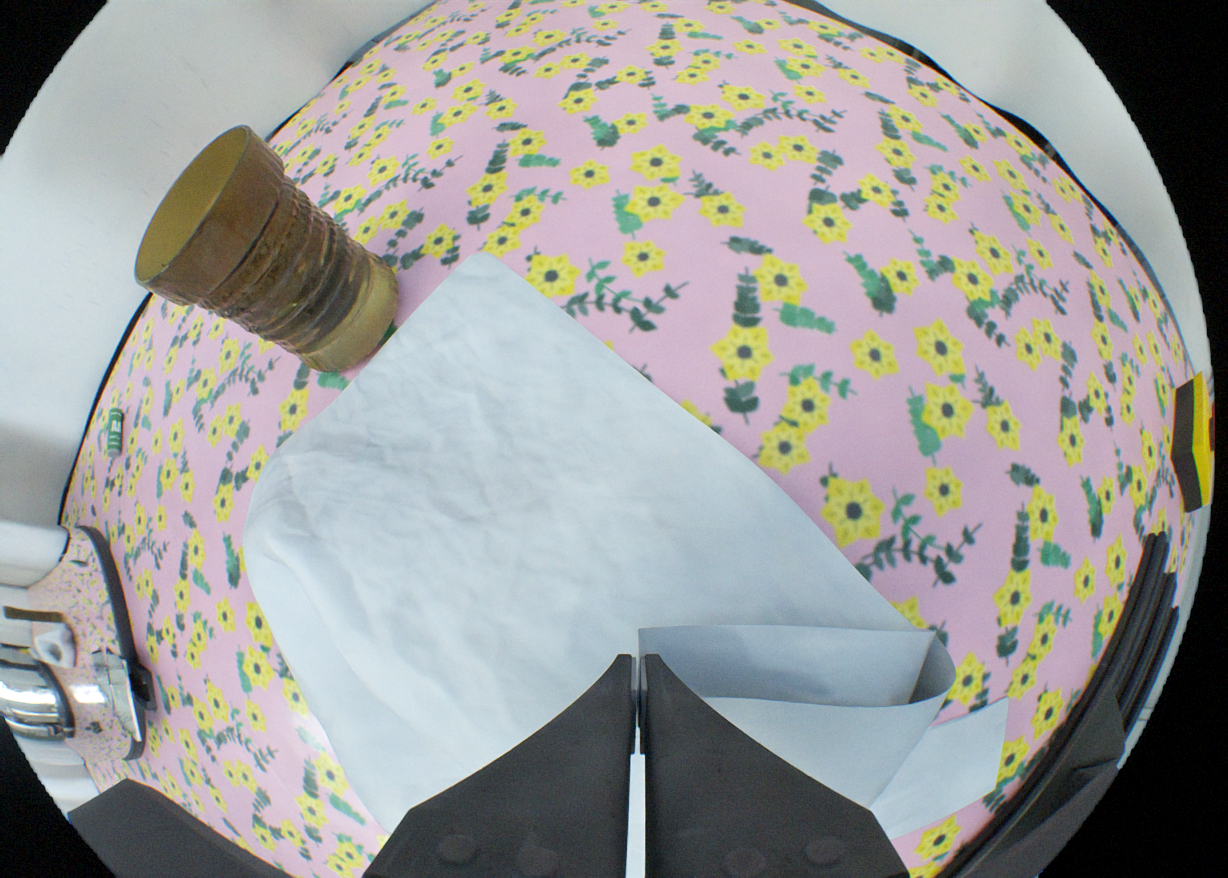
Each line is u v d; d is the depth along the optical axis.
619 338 0.191
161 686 0.214
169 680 0.213
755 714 0.092
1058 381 0.138
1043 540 0.127
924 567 0.142
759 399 0.173
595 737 0.059
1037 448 0.137
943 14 0.144
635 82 0.228
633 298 0.194
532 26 0.270
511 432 0.181
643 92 0.225
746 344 0.179
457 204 0.232
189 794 0.190
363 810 0.166
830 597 0.136
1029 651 0.118
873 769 0.083
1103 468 0.121
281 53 0.261
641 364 0.187
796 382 0.171
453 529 0.146
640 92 0.225
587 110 0.230
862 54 0.202
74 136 0.139
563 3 0.274
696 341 0.184
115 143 0.189
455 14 0.307
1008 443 0.142
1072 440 0.131
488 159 0.236
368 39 0.332
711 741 0.055
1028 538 0.130
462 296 0.212
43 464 0.273
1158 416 0.105
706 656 0.111
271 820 0.174
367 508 0.149
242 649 0.202
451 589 0.130
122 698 0.182
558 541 0.142
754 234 0.189
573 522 0.148
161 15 0.130
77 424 0.308
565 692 0.117
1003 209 0.160
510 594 0.130
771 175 0.194
